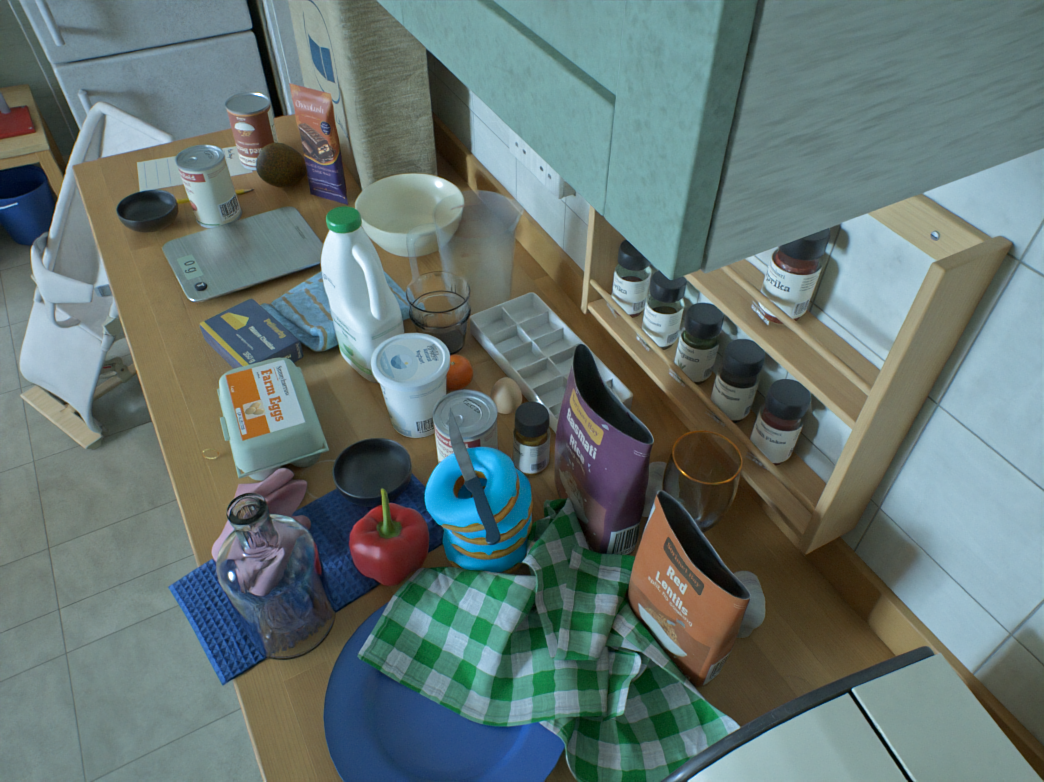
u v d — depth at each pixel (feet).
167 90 7.839
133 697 5.631
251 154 4.701
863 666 2.710
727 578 2.312
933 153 1.408
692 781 2.069
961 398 2.158
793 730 2.005
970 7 1.201
